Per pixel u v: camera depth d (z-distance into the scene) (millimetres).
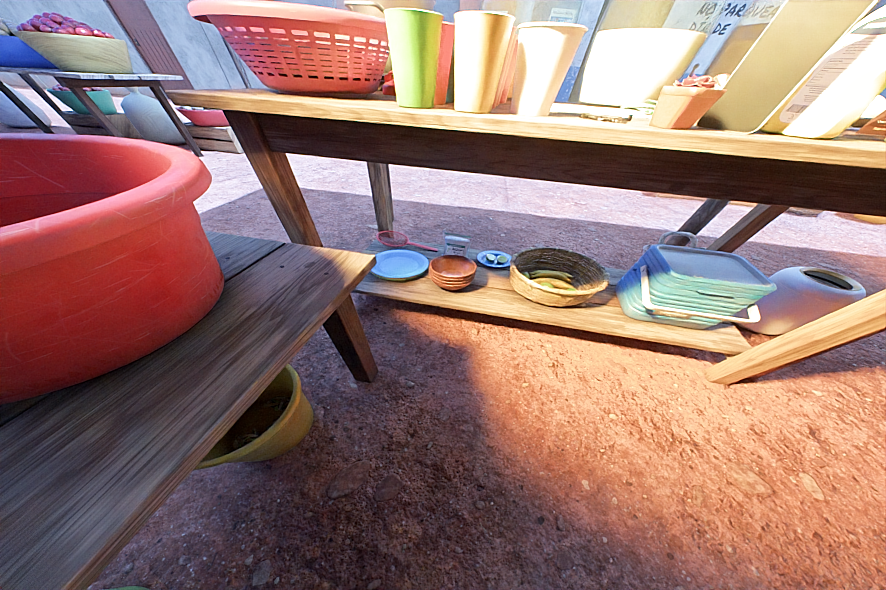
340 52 426
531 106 413
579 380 881
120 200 186
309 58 422
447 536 565
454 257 983
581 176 466
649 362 952
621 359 956
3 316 174
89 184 348
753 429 784
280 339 321
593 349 987
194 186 236
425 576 519
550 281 999
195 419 245
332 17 372
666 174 438
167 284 259
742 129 382
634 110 557
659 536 586
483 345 975
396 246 1154
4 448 219
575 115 471
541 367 911
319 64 432
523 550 555
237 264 435
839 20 293
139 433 233
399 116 399
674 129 381
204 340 314
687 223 1389
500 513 600
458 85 385
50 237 155
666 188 455
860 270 1558
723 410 825
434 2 628
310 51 413
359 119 413
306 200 1944
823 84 351
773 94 348
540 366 914
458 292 977
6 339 185
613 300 989
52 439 226
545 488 642
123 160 328
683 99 350
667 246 866
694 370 940
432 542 557
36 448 220
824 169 393
